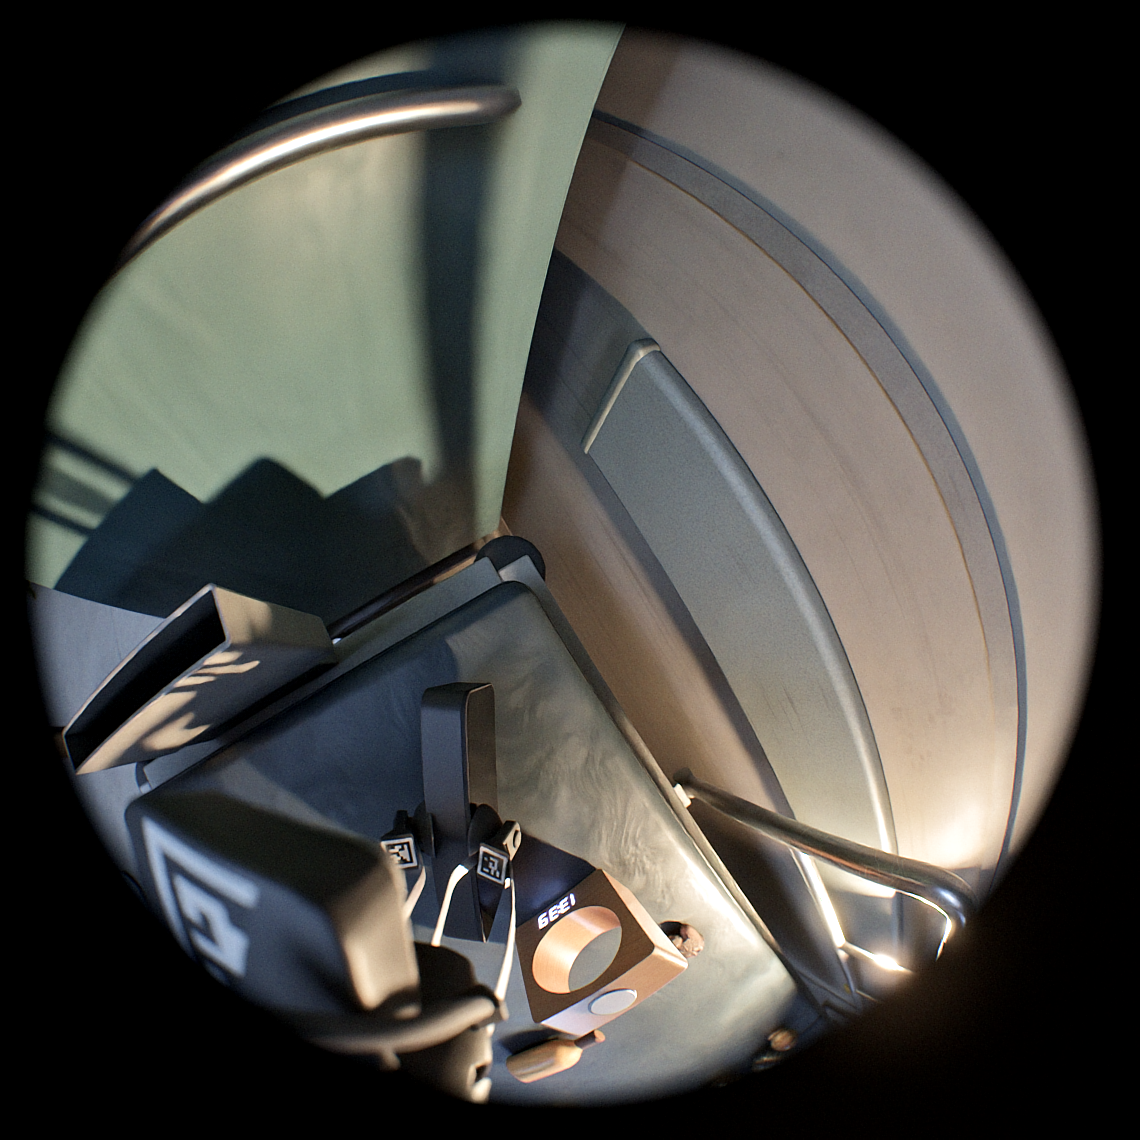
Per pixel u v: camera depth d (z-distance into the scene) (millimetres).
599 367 330
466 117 62
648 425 283
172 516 185
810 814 306
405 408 298
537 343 396
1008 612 93
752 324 177
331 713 246
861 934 243
